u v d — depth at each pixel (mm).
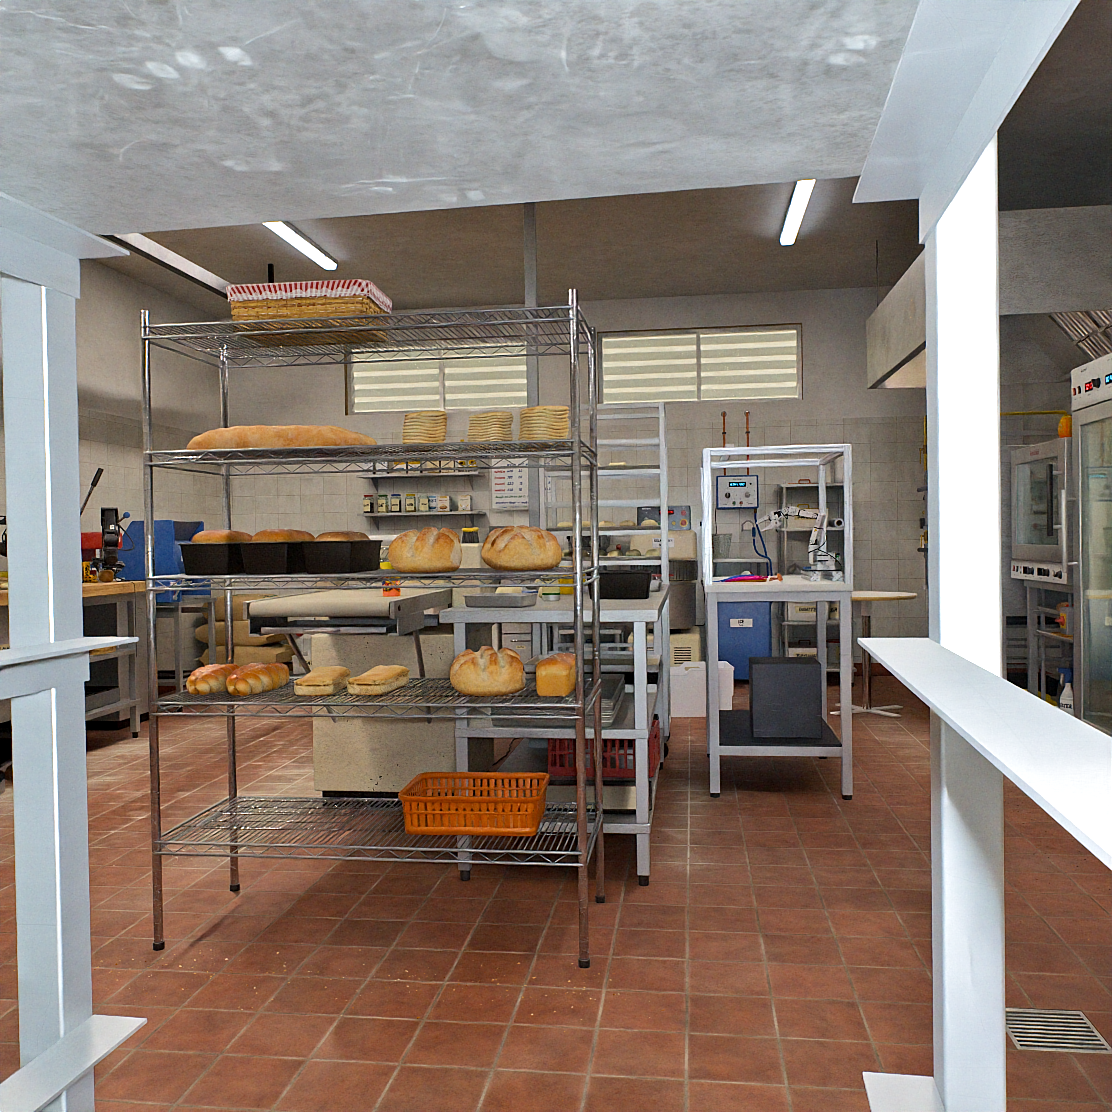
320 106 349
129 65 317
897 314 5725
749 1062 2155
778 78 334
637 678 3238
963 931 428
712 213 6038
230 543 2845
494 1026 2333
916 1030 2282
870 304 7910
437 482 8403
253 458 3026
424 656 4206
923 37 304
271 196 439
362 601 3537
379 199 446
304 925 2967
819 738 4391
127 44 304
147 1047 2262
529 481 5579
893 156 399
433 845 3724
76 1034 509
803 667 4408
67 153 388
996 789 425
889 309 5951
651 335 8216
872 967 2617
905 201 5877
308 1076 2128
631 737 3240
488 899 3157
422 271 7234
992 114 321
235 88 335
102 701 5631
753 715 4440
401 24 295
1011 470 5282
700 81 335
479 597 3412
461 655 2863
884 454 7916
